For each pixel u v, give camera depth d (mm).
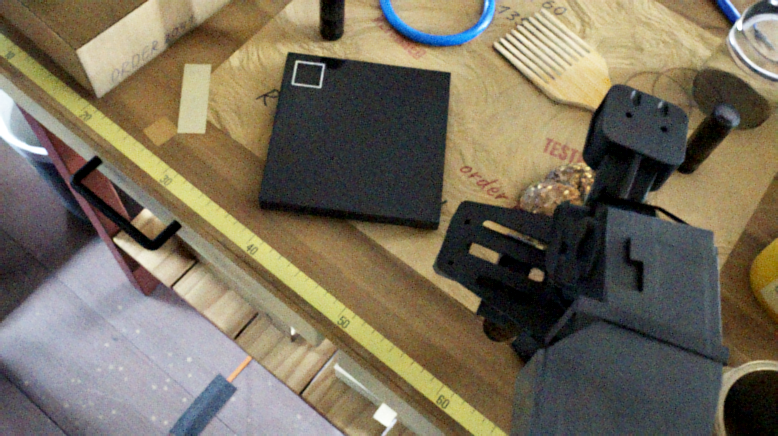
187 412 1387
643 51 745
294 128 651
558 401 255
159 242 710
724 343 616
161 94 678
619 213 300
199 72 690
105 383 1400
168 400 1395
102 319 1452
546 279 409
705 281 285
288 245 623
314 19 729
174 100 676
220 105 677
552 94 704
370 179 635
